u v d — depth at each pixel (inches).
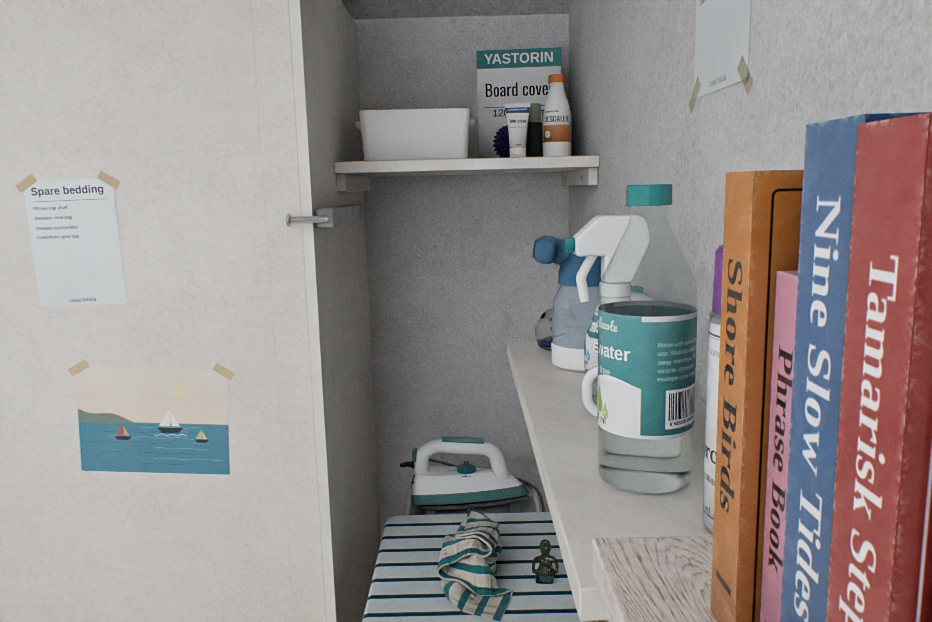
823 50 19.99
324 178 48.82
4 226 45.48
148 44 43.64
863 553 7.14
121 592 49.64
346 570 53.66
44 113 44.32
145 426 47.62
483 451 59.28
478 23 65.90
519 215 68.80
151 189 45.08
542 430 27.65
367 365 67.70
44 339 46.69
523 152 55.63
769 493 10.08
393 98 67.02
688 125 32.01
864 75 17.99
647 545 13.98
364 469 64.13
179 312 46.38
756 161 24.72
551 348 37.55
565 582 46.53
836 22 19.26
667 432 21.09
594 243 29.35
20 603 49.79
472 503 58.96
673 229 34.68
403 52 66.33
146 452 47.92
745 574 10.58
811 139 8.31
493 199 68.55
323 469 47.43
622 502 21.18
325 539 48.25
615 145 47.28
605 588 13.02
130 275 45.98
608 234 29.29
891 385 6.60
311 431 47.41
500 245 69.27
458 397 71.80
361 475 62.26
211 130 44.47
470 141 67.65
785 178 9.62
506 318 70.46
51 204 45.21
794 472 8.95
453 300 70.17
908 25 16.19
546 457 24.87
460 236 69.14
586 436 26.86
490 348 70.96
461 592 44.53
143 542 49.03
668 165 35.26
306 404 47.10
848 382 7.35
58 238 45.57
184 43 43.62
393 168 52.50
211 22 43.42
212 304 46.29
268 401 47.36
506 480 59.71
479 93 62.40
